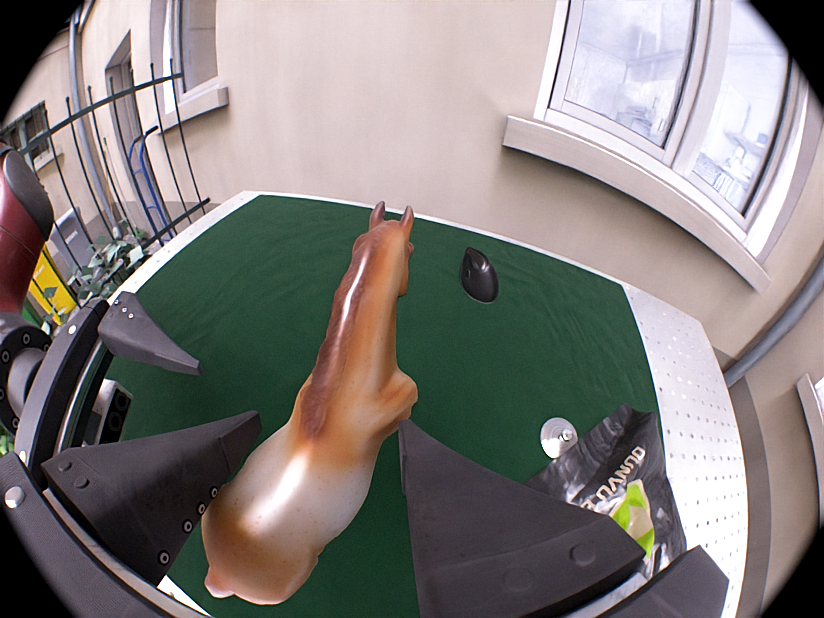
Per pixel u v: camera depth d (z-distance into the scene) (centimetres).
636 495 23.3
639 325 49.4
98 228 143.1
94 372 6.7
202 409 28.3
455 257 57.8
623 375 39.1
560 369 39.5
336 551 20.0
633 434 27.7
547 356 41.2
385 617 14.8
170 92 67.0
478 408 34.2
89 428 5.8
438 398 34.9
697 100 26.7
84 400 5.5
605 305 52.6
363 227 63.6
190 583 10.9
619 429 30.8
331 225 63.5
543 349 42.1
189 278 46.4
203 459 5.1
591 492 23.9
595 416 33.5
